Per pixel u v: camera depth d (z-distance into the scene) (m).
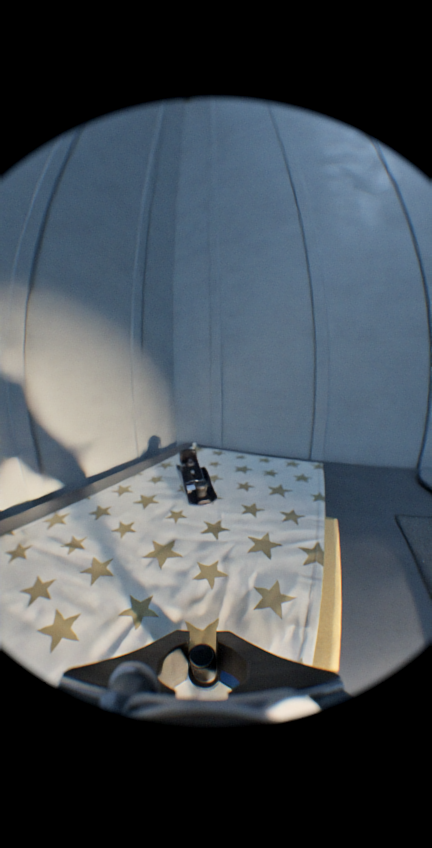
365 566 0.145
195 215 0.519
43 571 0.134
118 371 0.457
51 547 0.171
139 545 0.204
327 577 0.145
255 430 0.544
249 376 0.530
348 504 0.264
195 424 0.640
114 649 0.080
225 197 0.456
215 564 0.180
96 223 0.315
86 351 0.373
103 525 0.232
